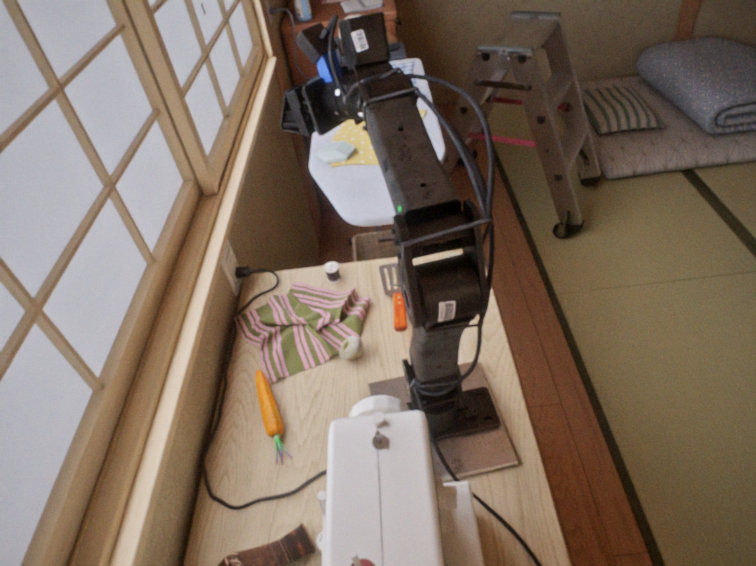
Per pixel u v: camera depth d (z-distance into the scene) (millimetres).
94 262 755
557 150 2006
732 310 1833
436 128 1409
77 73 736
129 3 867
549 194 2465
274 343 1016
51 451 619
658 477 1441
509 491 752
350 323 1010
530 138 2862
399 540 447
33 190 640
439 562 432
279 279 1155
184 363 809
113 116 852
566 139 2257
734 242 2081
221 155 1203
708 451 1476
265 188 1514
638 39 3045
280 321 1032
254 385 949
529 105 1940
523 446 800
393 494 478
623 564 1293
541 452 1540
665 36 3037
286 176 1833
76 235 707
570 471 1486
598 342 1806
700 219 2208
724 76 2523
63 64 728
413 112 578
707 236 2126
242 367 984
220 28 1344
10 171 604
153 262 909
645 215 2270
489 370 911
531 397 1680
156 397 759
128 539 614
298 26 1966
